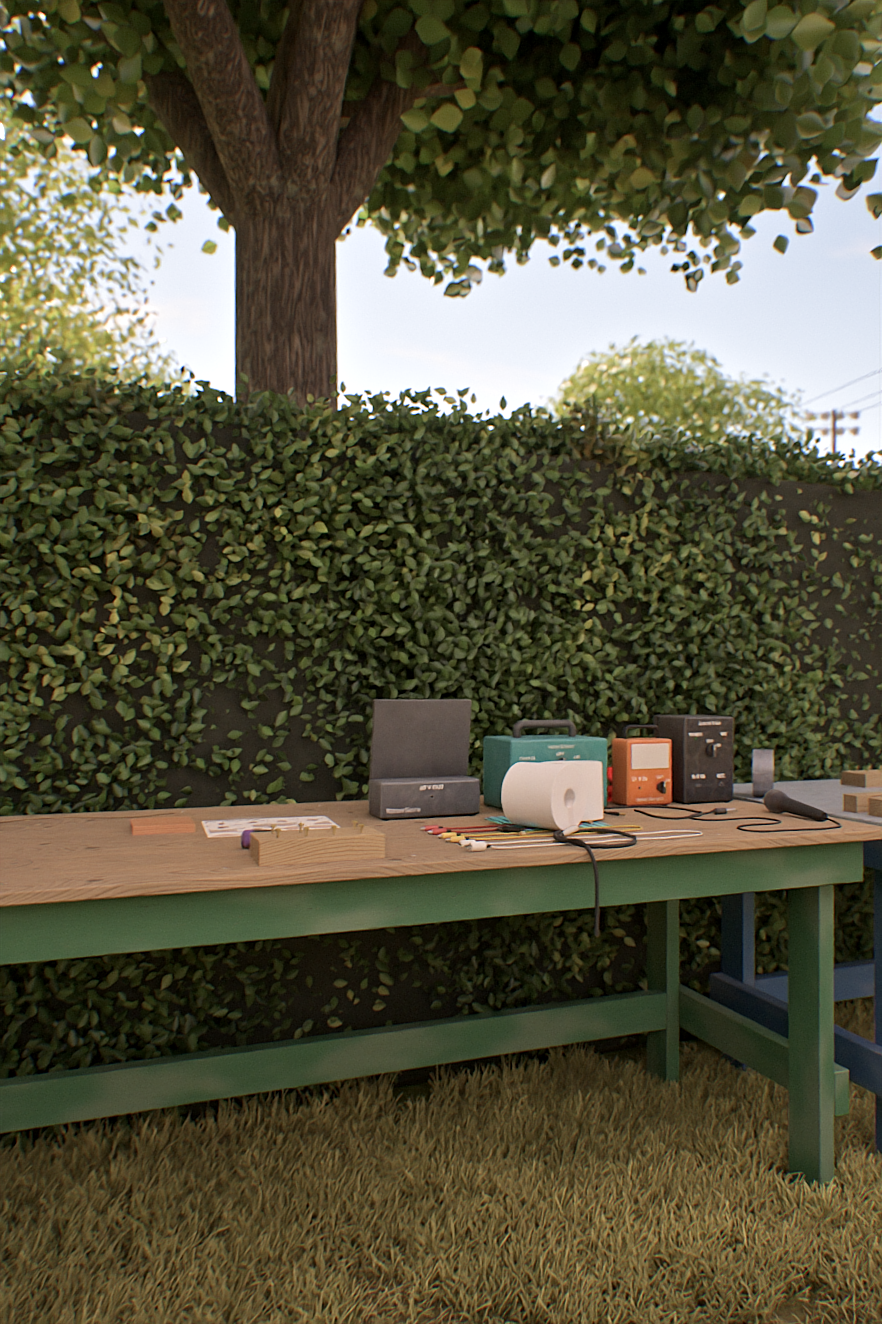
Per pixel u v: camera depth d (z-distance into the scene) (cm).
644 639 258.7
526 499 242.7
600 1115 208.8
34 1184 177.3
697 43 309.4
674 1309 147.6
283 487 222.1
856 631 287.0
